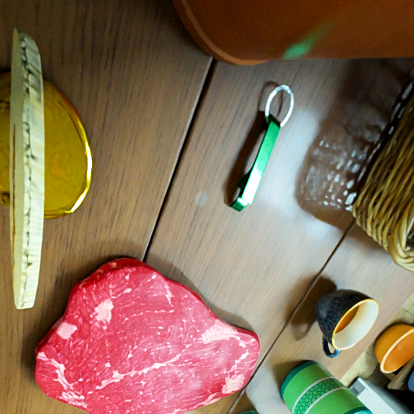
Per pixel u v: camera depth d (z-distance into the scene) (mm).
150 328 307
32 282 136
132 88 205
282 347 427
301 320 406
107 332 293
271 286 352
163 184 248
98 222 248
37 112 107
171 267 294
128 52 194
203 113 228
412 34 94
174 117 223
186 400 398
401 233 261
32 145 107
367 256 376
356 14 99
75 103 200
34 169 109
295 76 234
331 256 357
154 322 305
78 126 202
